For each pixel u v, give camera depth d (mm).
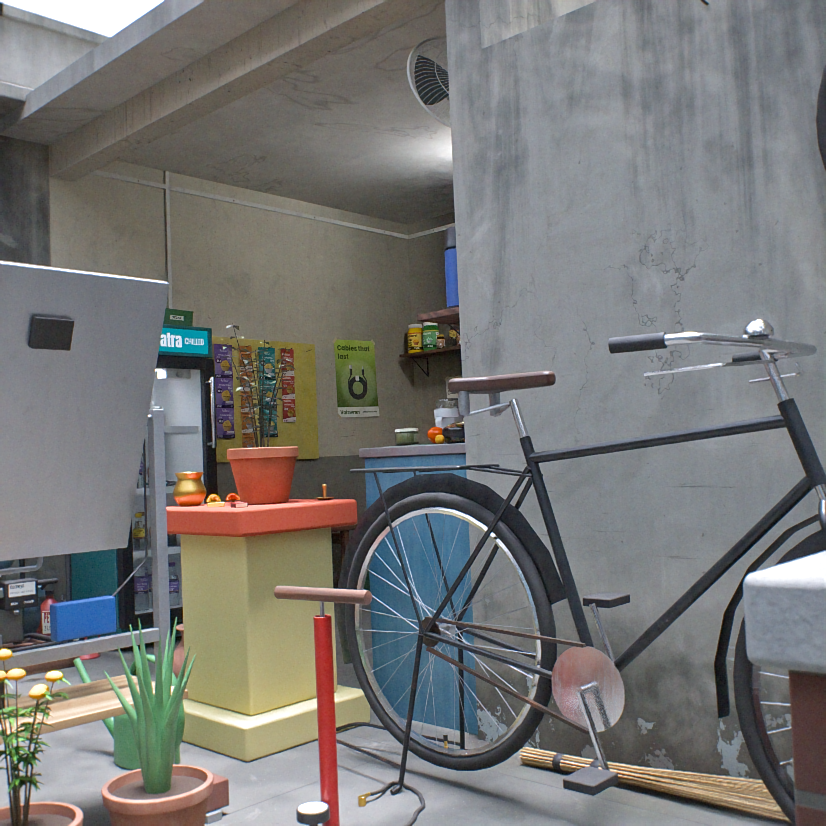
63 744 2767
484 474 2656
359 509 5952
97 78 3809
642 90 2314
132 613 4118
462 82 2722
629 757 2327
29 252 4462
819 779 578
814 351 1813
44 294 1998
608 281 2380
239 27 3420
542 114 2524
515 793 2224
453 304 2850
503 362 2611
